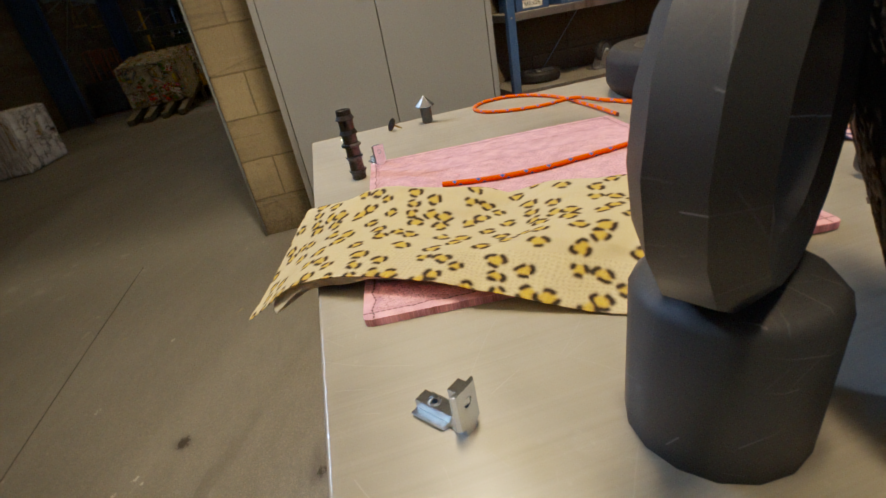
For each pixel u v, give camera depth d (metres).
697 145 0.073
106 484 1.183
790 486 0.120
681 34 0.073
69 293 2.290
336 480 0.147
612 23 2.462
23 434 1.408
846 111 0.113
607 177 0.286
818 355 0.102
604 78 0.633
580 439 0.144
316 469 1.120
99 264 2.567
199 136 5.886
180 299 2.024
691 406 0.117
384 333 0.210
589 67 2.403
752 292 0.094
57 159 6.453
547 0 2.050
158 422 1.358
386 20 1.794
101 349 1.771
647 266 0.129
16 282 2.553
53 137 6.387
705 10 0.070
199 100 10.429
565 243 0.222
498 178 0.342
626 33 2.503
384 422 0.164
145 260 2.497
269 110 2.243
